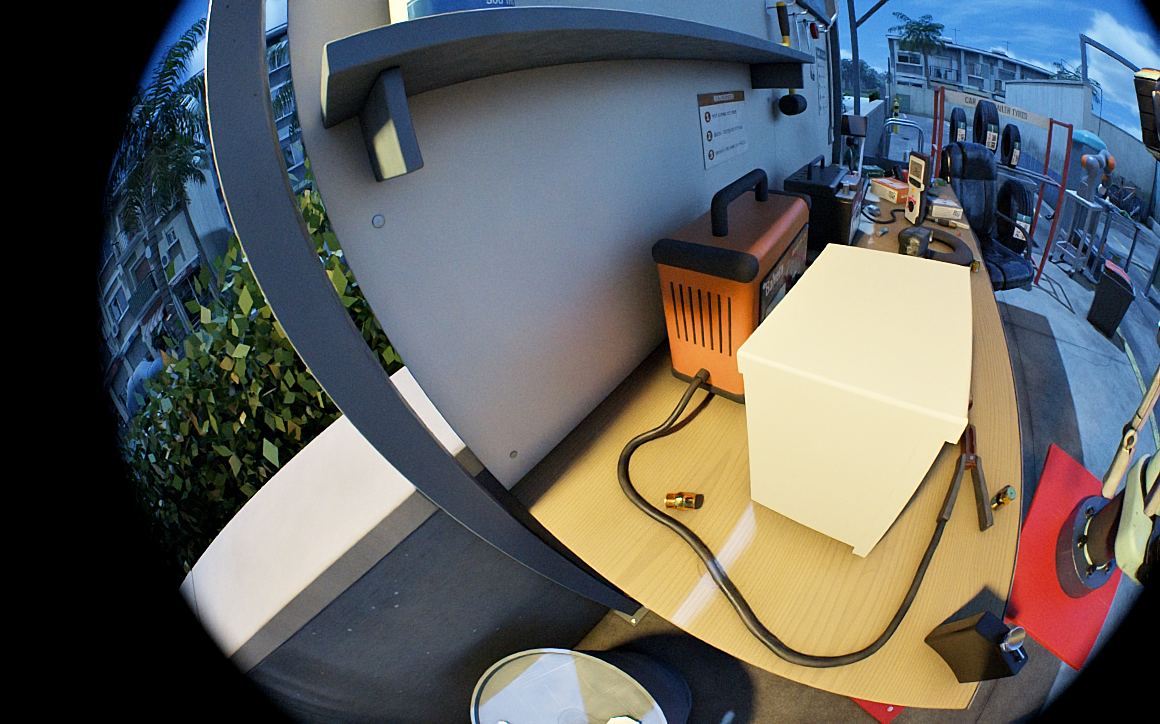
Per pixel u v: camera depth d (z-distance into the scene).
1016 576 0.174
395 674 0.213
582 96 0.352
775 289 0.428
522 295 0.361
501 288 0.337
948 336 0.194
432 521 0.324
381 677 0.185
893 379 0.181
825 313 0.257
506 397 0.369
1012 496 0.215
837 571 0.258
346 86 0.102
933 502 0.284
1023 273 1.148
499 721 0.226
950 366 0.172
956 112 1.777
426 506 0.311
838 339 0.227
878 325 0.227
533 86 0.299
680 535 0.325
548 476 0.414
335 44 0.074
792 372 0.215
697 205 0.609
